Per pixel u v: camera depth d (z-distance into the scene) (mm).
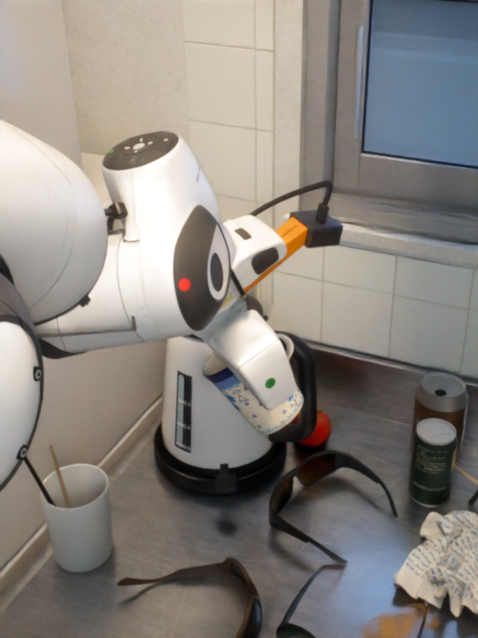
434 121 1118
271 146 1154
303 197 1198
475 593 987
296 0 1054
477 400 1192
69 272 471
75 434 1143
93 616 971
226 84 1139
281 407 967
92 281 504
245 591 998
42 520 1112
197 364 1069
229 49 1115
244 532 1077
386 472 1171
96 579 1016
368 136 1164
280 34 1082
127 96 1218
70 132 1017
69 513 971
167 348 1110
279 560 1038
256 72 1114
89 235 481
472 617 966
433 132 1125
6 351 321
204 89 1156
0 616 973
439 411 1111
